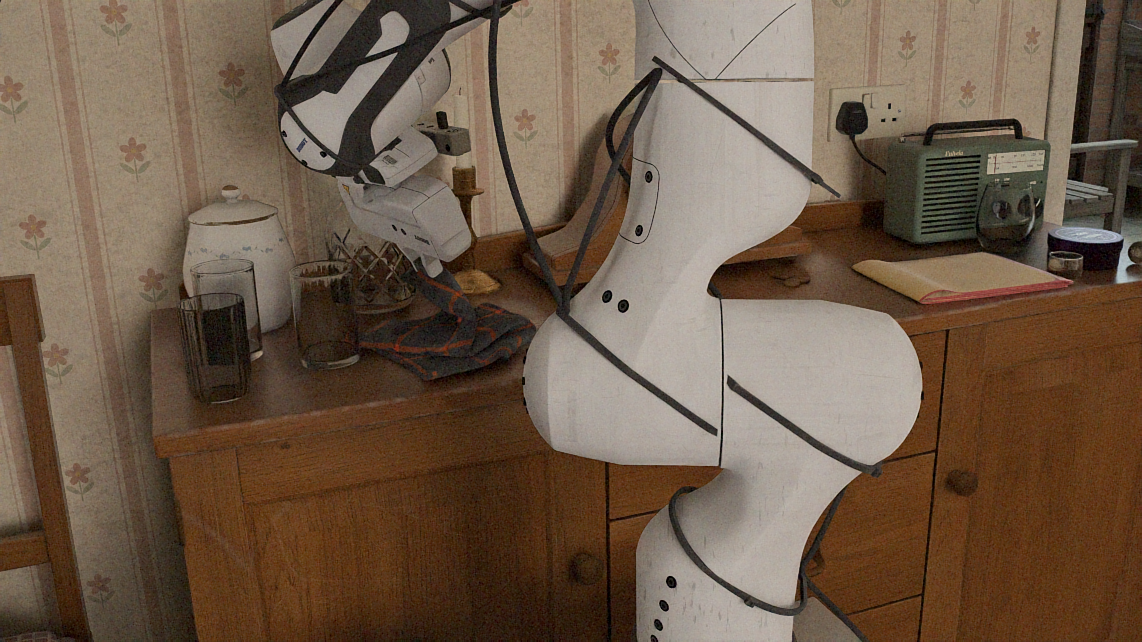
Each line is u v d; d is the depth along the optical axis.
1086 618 1.592
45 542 1.341
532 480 1.178
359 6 1.403
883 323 0.664
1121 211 4.027
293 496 1.076
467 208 1.417
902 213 1.612
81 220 1.352
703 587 0.686
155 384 1.126
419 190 1.094
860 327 0.657
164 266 1.405
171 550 1.517
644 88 0.637
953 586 1.462
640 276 0.644
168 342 1.259
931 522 1.412
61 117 1.310
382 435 1.092
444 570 1.163
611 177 0.632
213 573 1.066
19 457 1.404
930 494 1.396
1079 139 5.498
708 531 0.696
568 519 1.202
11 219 1.321
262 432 1.030
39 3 1.266
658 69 0.618
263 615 1.102
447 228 1.090
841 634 0.991
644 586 0.722
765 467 0.660
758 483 0.667
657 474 1.229
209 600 1.073
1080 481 1.500
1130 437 1.516
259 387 1.110
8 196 1.313
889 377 0.643
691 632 0.699
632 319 0.645
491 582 1.189
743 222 0.623
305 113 0.927
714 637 0.696
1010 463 1.437
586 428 0.664
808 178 0.646
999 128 1.660
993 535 1.465
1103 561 1.569
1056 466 1.473
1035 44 1.824
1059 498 1.493
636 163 0.656
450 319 1.245
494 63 0.604
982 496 1.441
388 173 1.046
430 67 0.995
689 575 0.689
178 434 1.002
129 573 1.503
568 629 1.244
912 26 1.723
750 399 0.642
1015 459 1.438
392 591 1.147
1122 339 1.449
